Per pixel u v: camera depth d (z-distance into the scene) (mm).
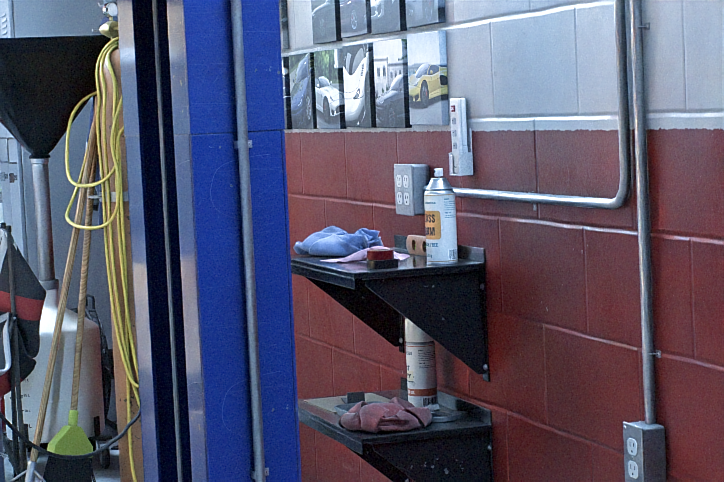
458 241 3878
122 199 5831
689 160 2884
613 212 3156
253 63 3242
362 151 4462
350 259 3889
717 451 2860
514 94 3537
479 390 3820
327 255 4074
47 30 7219
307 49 4851
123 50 3414
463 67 3784
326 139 4741
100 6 7131
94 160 6066
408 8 4027
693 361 2916
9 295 5949
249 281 3228
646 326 3029
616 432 3203
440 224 3729
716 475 2868
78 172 7289
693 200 2880
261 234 3263
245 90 3211
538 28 3407
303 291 5043
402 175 4053
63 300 5882
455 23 3810
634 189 3074
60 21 7233
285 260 3290
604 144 3172
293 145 5041
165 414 3500
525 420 3593
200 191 3198
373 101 4326
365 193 4461
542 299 3474
